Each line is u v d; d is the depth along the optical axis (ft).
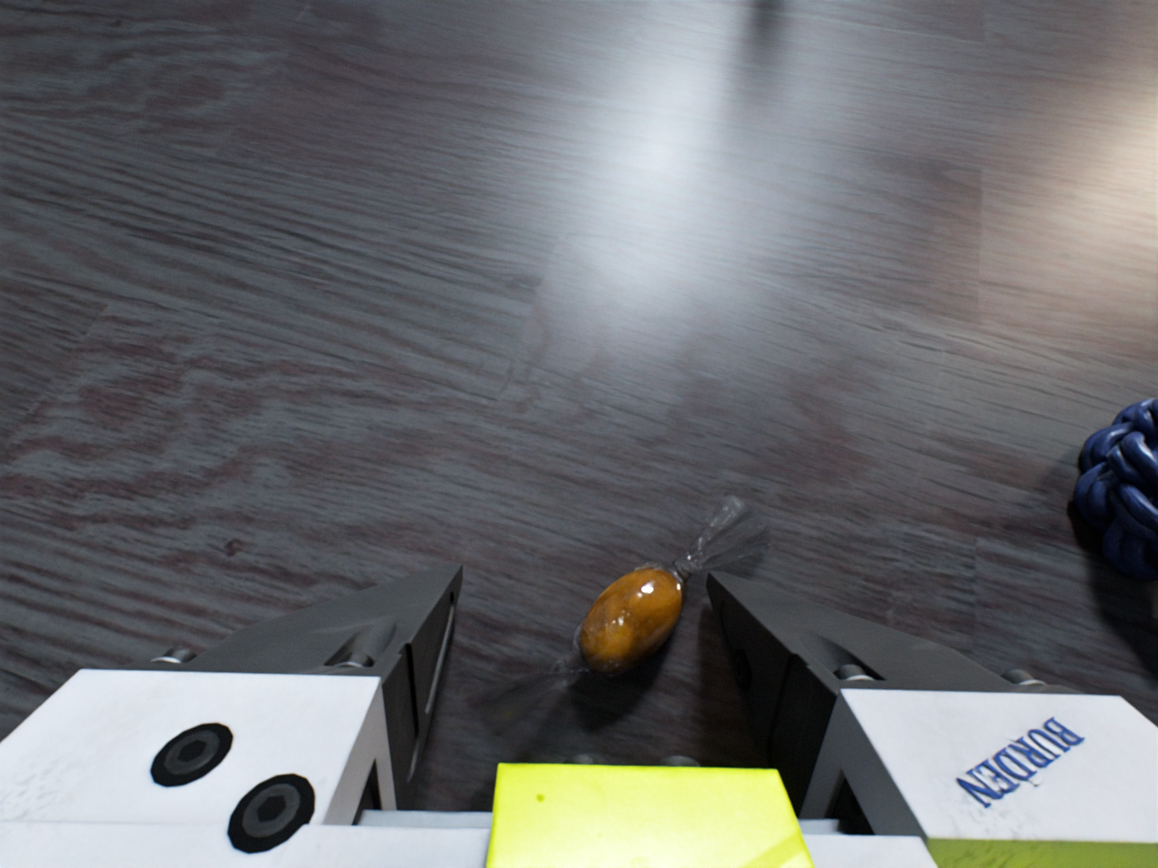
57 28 0.815
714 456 0.534
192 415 0.565
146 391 0.577
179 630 0.485
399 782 0.284
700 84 0.735
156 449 0.552
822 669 0.281
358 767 0.221
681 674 0.461
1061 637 0.465
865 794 0.228
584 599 0.486
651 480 0.526
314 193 0.678
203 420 0.563
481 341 0.590
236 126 0.726
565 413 0.555
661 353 0.579
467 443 0.546
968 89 0.719
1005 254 0.617
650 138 0.699
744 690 0.375
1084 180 0.655
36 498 0.535
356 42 0.786
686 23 0.784
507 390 0.567
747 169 0.675
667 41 0.770
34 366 0.592
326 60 0.773
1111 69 0.726
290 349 0.592
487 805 0.429
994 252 0.618
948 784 0.209
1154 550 0.447
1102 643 0.462
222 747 0.209
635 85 0.737
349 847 0.176
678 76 0.742
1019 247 0.620
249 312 0.612
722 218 0.647
